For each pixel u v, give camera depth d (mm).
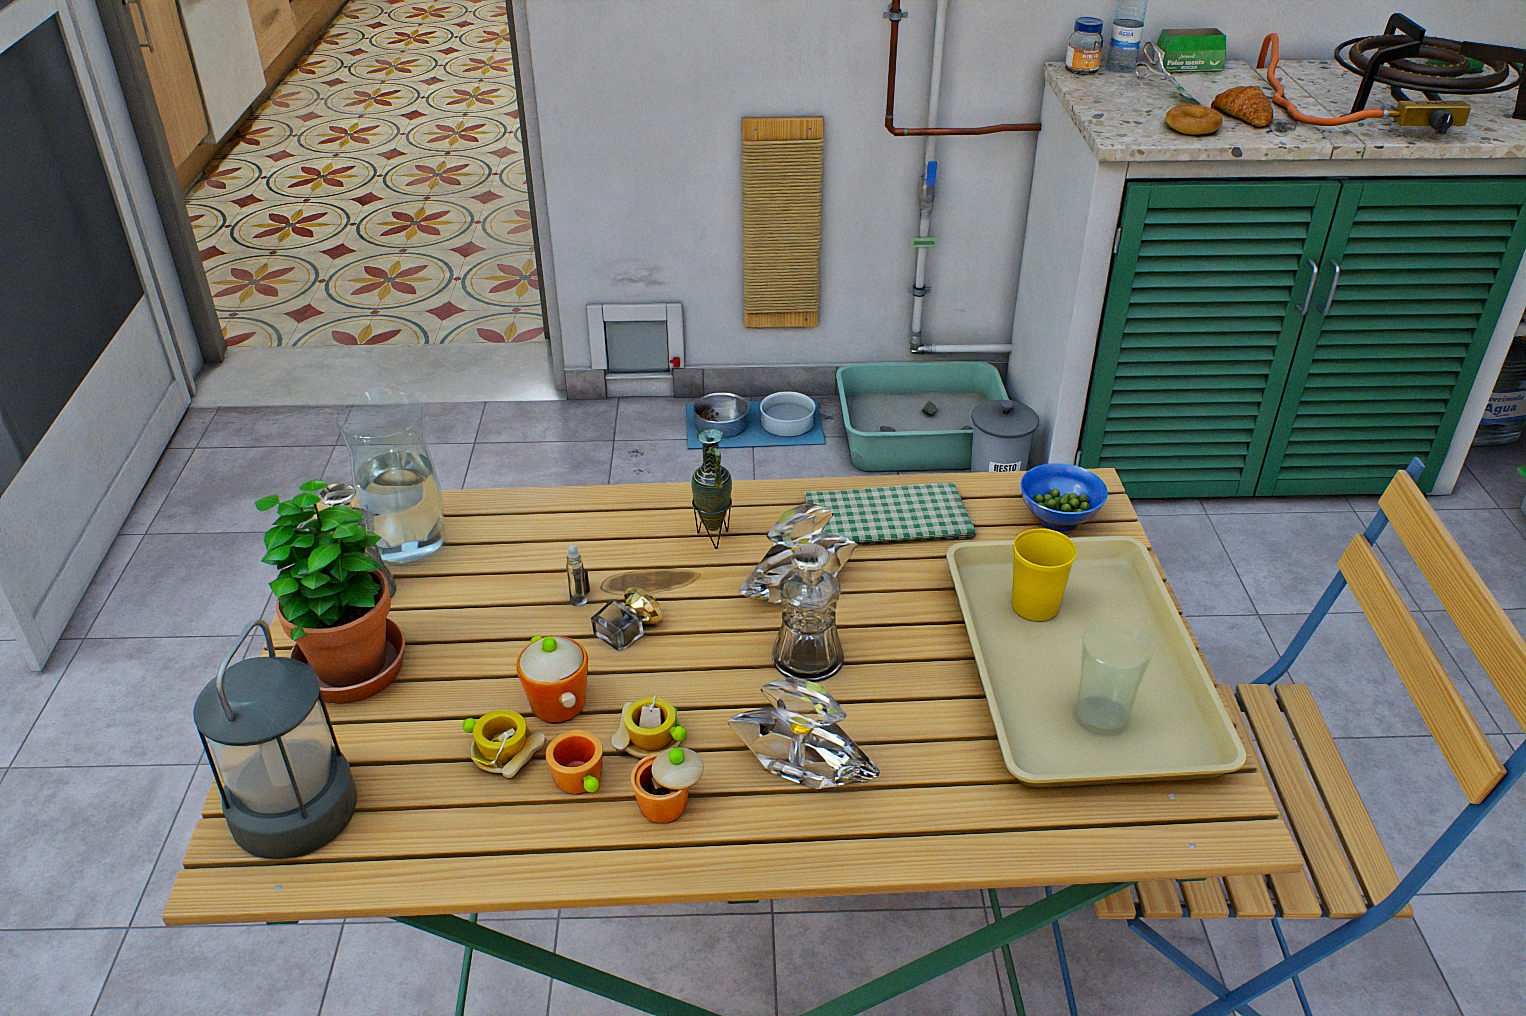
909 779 1269
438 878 1174
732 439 3045
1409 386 2676
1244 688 1747
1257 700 1728
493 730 1293
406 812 1236
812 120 2778
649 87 2742
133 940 1941
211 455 3001
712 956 1920
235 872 1179
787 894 1169
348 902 1153
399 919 1257
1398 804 2152
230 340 3446
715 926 1963
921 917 1975
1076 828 1229
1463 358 2627
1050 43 2710
